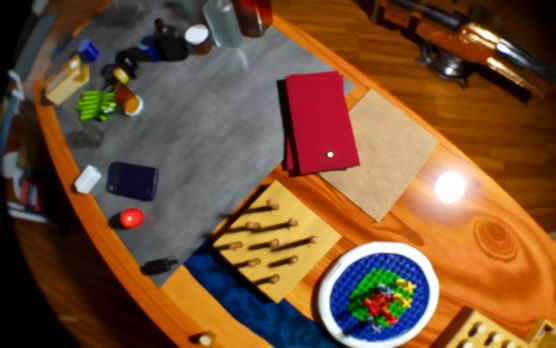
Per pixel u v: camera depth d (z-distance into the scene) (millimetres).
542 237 558
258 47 692
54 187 1077
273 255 507
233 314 490
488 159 1428
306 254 511
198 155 595
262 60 679
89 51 631
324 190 586
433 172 608
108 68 665
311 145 587
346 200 581
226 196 570
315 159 578
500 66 1326
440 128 1475
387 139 625
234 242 469
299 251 512
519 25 1827
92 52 645
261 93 649
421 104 1516
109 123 609
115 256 505
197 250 531
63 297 1001
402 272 515
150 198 541
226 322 482
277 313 497
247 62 676
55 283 1022
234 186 577
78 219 1196
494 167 1414
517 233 563
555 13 1987
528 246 551
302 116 607
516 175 1403
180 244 529
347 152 589
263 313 495
